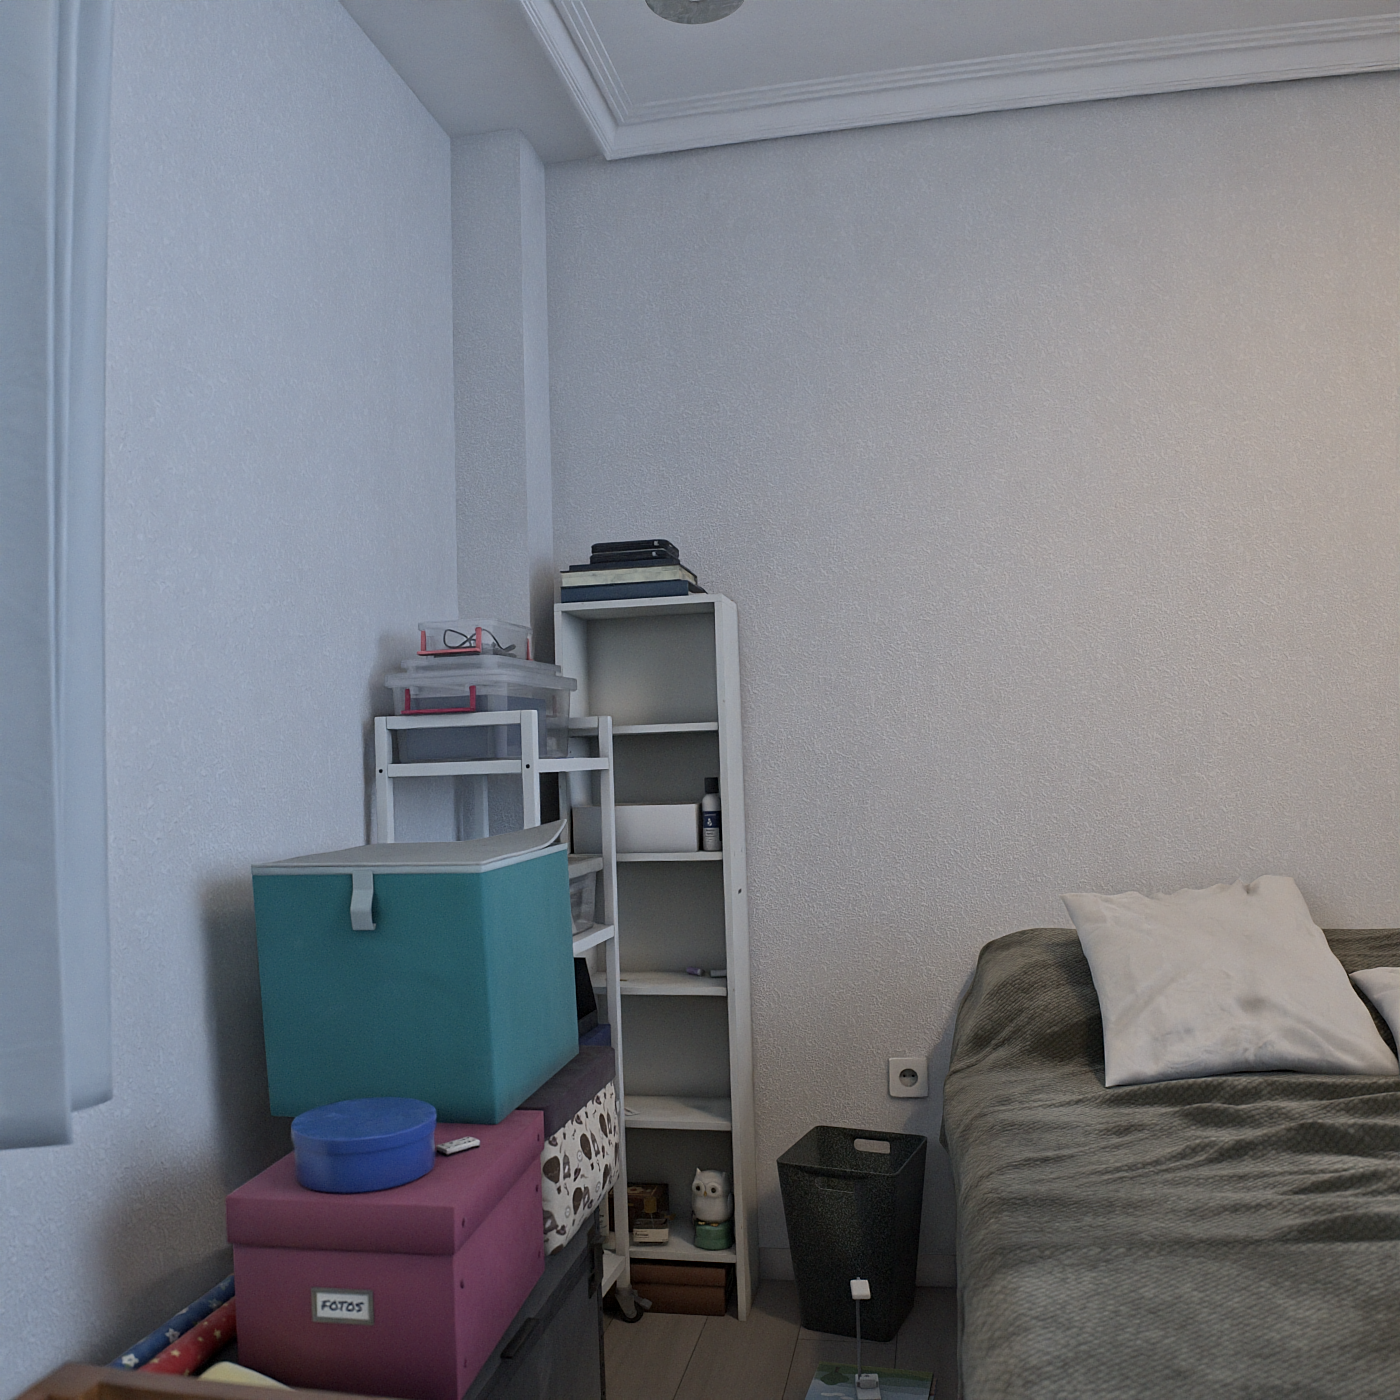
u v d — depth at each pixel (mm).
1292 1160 1492
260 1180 1336
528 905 1671
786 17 2279
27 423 1006
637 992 2430
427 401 2452
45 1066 988
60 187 1056
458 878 1522
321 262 2028
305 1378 1268
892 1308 2242
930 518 2544
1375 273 2380
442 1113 1543
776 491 2613
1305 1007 1898
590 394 2707
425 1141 1345
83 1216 1363
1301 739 2379
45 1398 709
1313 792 2371
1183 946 2015
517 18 2189
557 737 2687
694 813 2430
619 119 2597
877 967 2531
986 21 2304
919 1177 2374
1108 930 2095
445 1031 1536
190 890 1605
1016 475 2512
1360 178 2392
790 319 2621
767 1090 2568
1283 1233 1259
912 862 2525
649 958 2609
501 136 2592
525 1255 1496
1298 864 2371
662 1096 2587
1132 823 2439
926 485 2549
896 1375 2085
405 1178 1313
